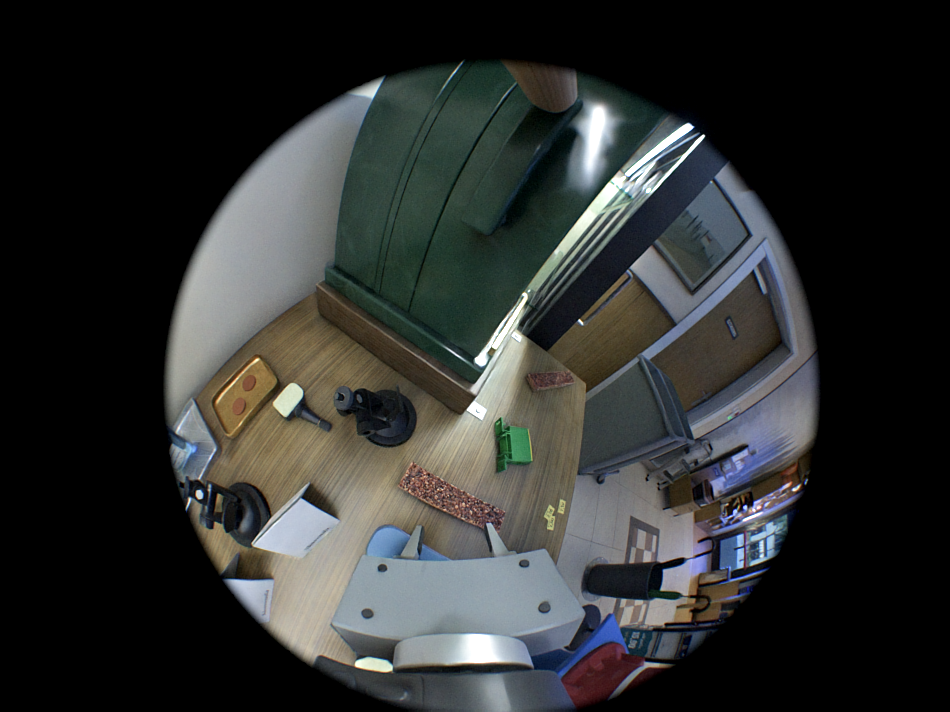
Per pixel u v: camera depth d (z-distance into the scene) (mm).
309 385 203
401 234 156
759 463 1221
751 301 682
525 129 56
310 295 254
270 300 178
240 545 70
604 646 146
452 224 140
